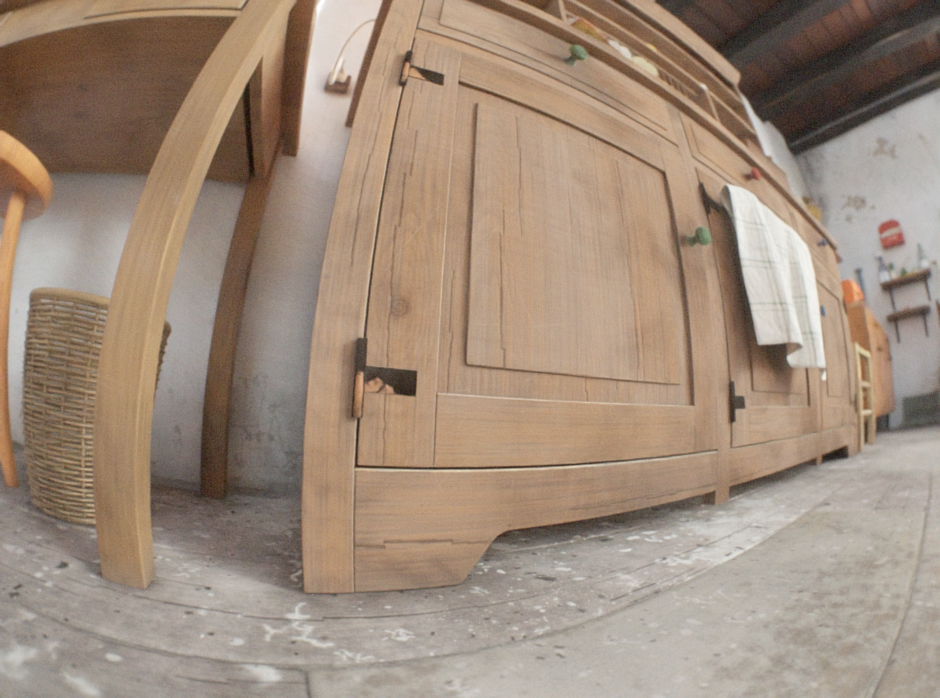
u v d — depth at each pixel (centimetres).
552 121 51.3
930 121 118.6
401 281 36.9
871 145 185.3
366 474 32.7
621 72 63.3
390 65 40.9
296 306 74.2
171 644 14.8
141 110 41.2
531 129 48.4
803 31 145.9
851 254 220.9
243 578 28.4
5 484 23.7
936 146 120.9
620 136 56.5
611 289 48.5
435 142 41.3
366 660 19.6
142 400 23.7
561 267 45.6
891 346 185.0
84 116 36.9
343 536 30.6
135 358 23.3
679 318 54.6
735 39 176.7
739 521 49.8
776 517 47.6
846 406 93.6
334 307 33.9
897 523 27.2
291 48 47.3
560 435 41.2
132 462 21.9
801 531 37.9
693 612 24.2
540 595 31.8
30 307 25.4
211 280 67.5
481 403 38.1
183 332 63.6
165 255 25.5
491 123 45.6
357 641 21.8
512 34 51.2
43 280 49.1
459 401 37.2
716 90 145.7
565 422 41.8
